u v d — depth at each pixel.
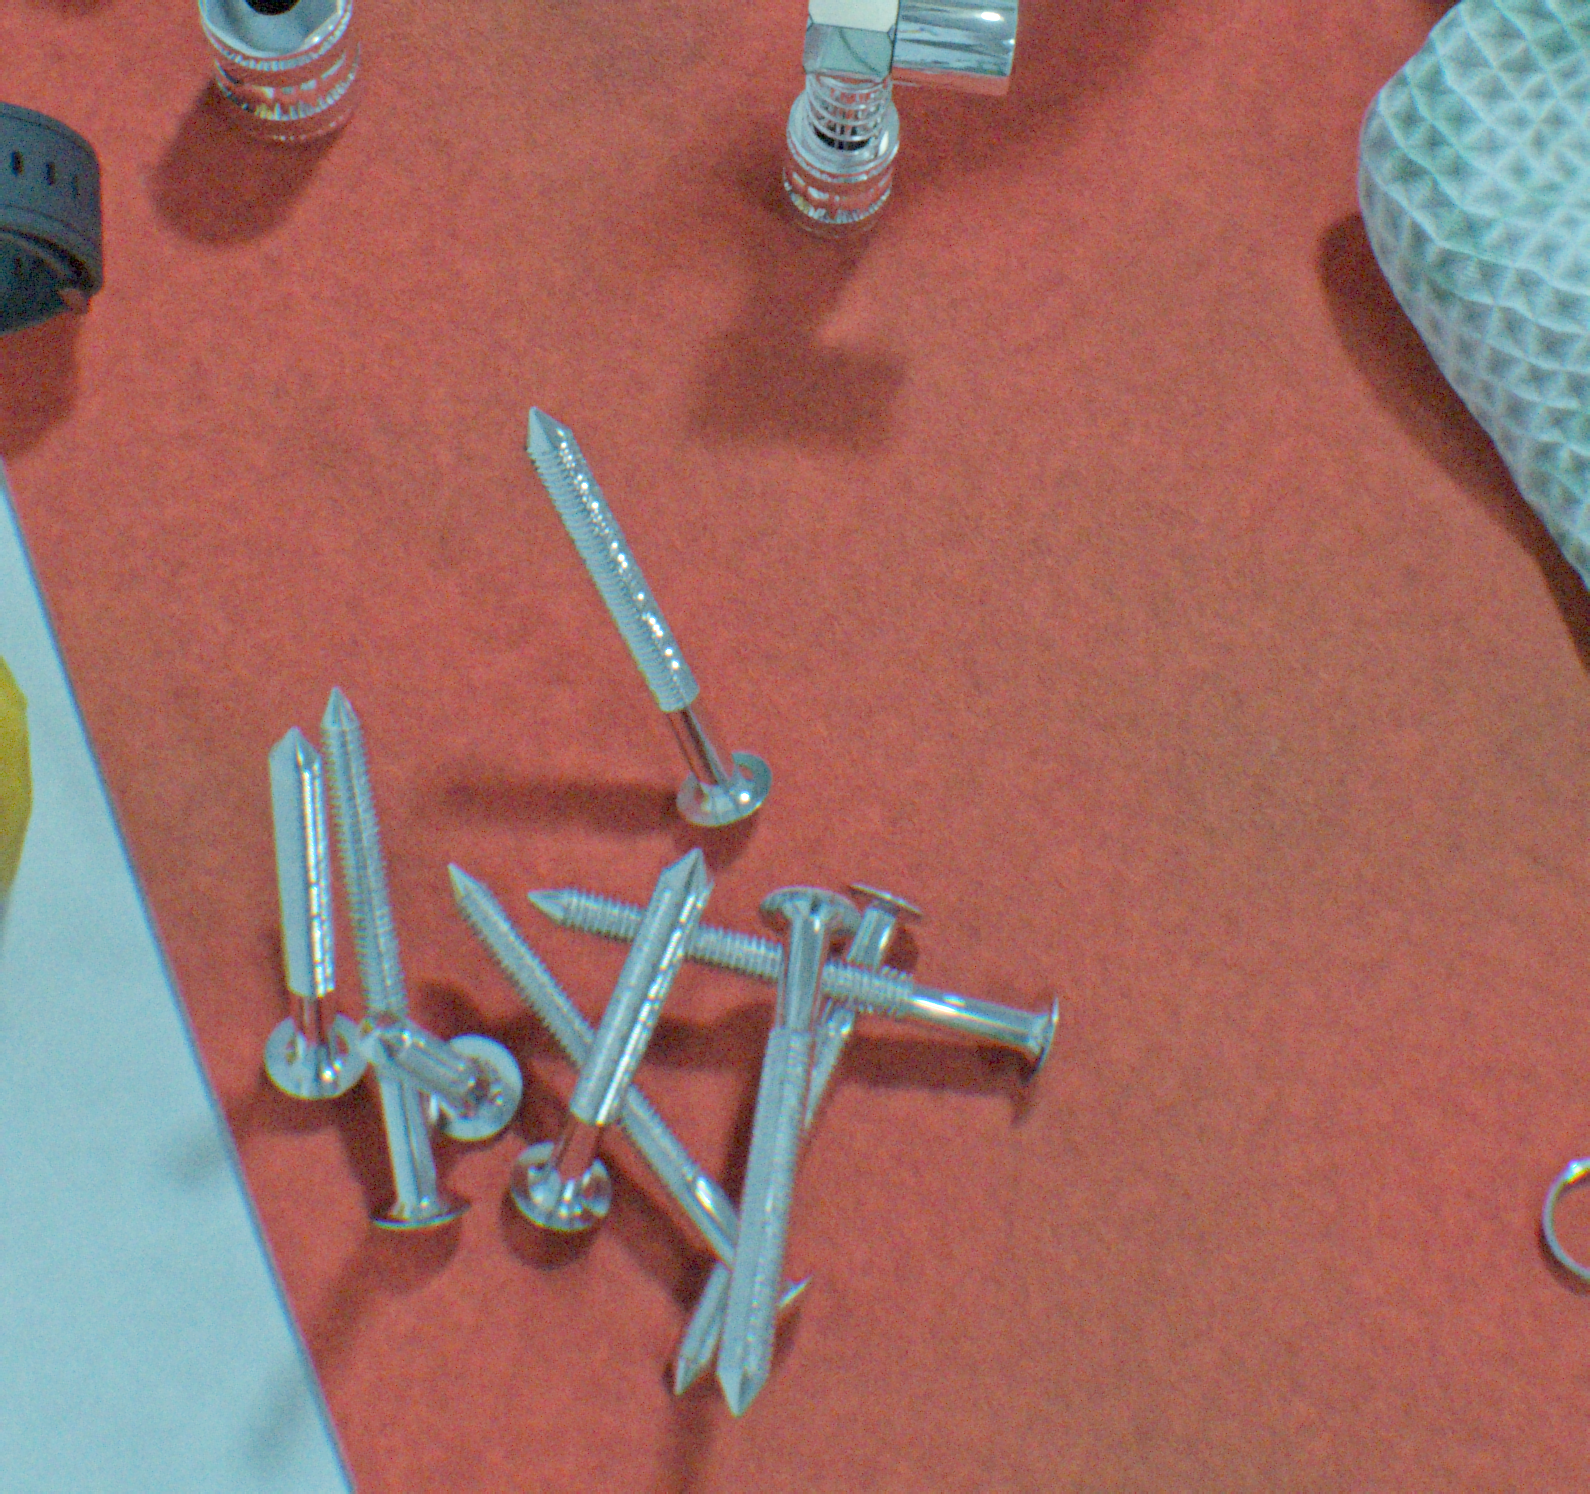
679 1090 0.572
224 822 0.587
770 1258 0.518
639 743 0.596
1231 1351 0.557
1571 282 0.597
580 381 0.623
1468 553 0.615
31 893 0.585
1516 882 0.591
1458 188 0.606
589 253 0.633
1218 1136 0.572
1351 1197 0.568
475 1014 0.576
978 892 0.587
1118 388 0.626
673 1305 0.557
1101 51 0.654
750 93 0.647
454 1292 0.557
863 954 0.571
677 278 0.632
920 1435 0.550
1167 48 0.654
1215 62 0.653
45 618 0.605
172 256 0.630
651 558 0.610
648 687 0.572
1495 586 0.613
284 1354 0.555
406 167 0.639
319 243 0.632
